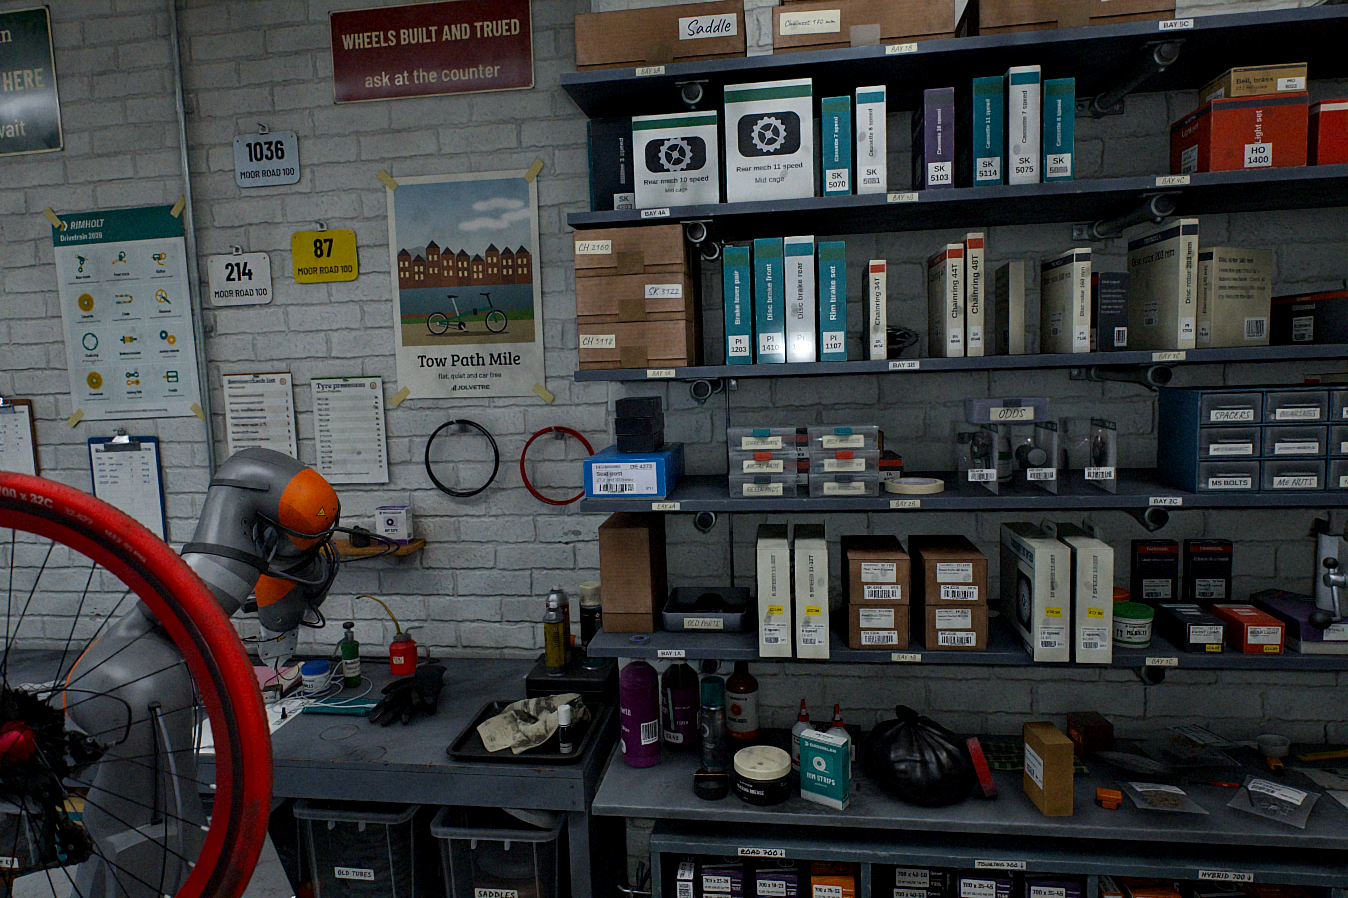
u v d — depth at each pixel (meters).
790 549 1.787
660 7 1.467
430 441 2.287
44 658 2.488
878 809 1.529
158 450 2.443
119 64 2.343
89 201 2.399
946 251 1.415
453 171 2.234
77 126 2.381
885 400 1.778
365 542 2.277
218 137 2.322
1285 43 1.391
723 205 1.452
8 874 1.093
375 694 2.121
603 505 1.539
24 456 2.510
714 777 1.640
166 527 2.473
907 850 1.509
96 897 1.374
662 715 1.803
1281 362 1.655
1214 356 1.360
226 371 2.391
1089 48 1.384
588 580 2.294
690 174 1.465
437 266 2.263
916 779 1.511
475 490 2.288
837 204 1.423
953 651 1.477
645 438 1.623
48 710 1.044
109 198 2.389
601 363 1.515
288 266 2.329
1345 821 1.434
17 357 2.488
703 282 1.811
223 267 2.352
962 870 1.515
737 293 1.468
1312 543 1.682
